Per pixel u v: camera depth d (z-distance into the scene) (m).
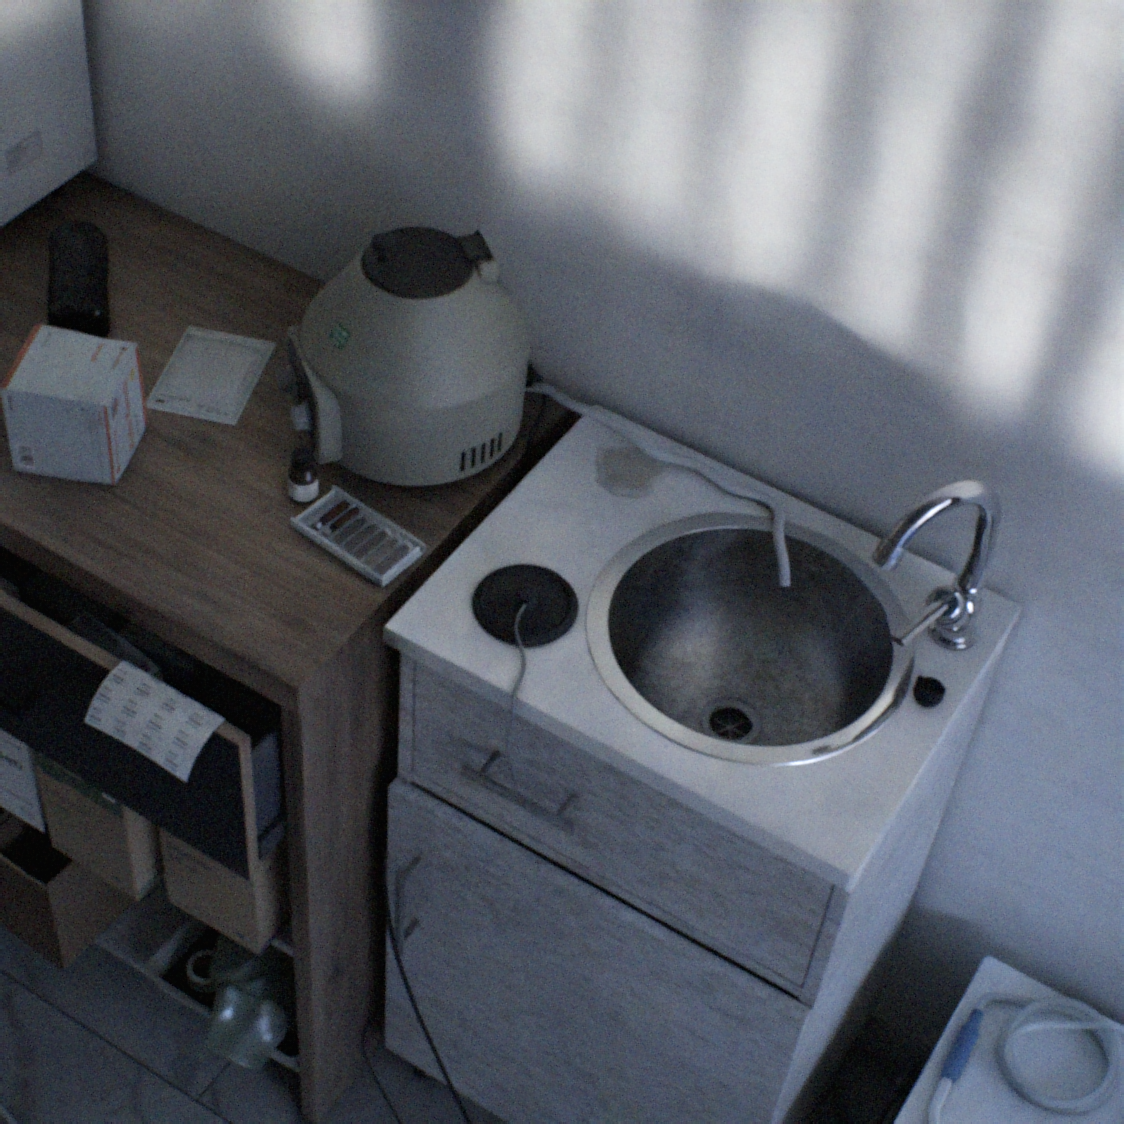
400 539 2.062
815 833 1.829
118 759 2.102
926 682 1.940
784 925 1.950
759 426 2.129
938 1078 2.220
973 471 2.001
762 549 2.119
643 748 1.884
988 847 2.342
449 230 2.206
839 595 2.100
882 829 1.838
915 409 1.994
